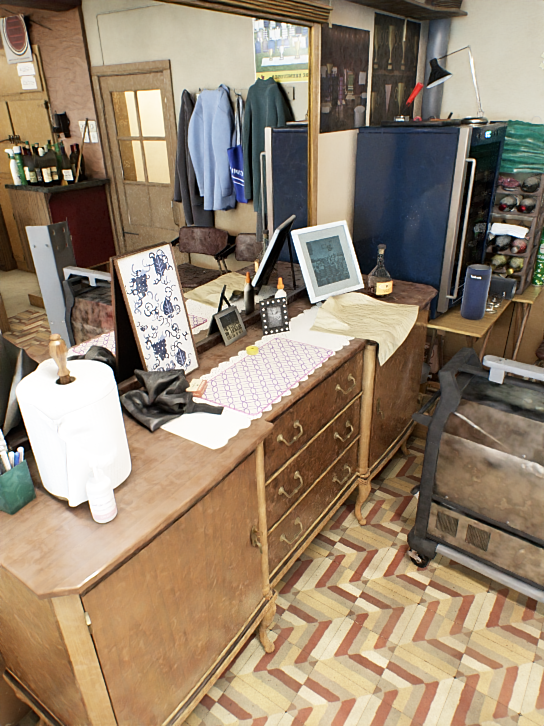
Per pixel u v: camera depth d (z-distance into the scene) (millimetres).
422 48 2796
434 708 1596
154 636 1182
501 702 1606
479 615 1877
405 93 2757
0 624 1291
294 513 1752
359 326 1940
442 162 2173
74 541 1018
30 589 925
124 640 1099
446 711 1586
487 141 2246
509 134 2553
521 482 1682
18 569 960
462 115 2927
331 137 2255
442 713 1582
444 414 1771
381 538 2219
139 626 1128
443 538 1974
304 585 2014
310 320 2009
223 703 1626
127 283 1420
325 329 1923
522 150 2522
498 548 1835
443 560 2104
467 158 2118
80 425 1022
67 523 1063
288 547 1780
